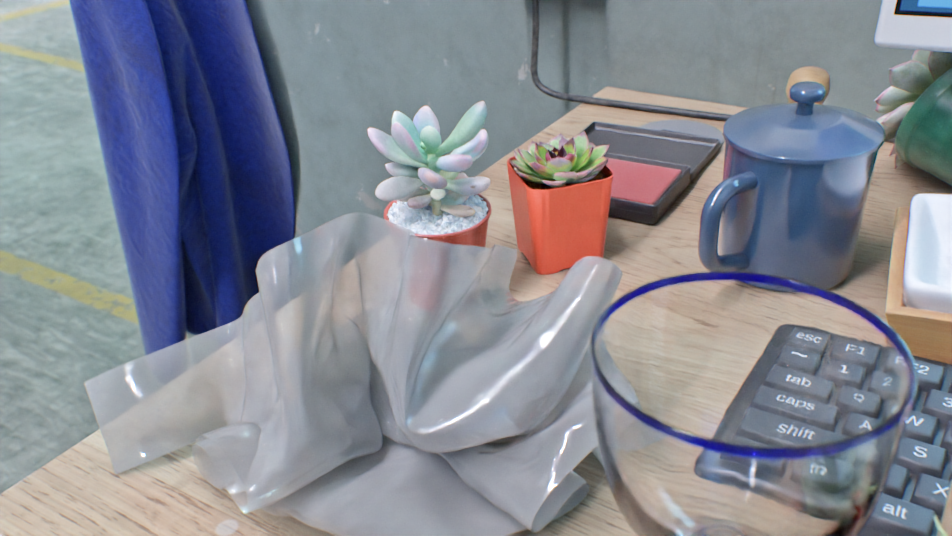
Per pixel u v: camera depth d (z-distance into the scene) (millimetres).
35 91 3181
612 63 893
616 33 877
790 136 535
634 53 876
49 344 1897
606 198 589
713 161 744
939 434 439
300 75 1132
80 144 2781
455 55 990
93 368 1819
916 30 577
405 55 1028
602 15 876
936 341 495
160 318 1234
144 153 1101
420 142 548
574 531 419
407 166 552
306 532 427
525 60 945
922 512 396
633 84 890
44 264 2177
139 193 1148
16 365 1842
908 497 410
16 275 2139
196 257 1194
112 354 1855
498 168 754
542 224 586
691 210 675
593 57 901
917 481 411
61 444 1634
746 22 807
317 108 1141
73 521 443
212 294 1239
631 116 833
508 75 964
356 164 1148
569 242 599
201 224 1197
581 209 588
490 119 1002
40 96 3139
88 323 1956
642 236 646
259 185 1256
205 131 1145
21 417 1704
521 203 600
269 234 1292
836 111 556
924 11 571
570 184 606
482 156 1031
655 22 851
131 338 1900
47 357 1859
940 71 645
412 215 561
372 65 1061
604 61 896
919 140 647
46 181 2567
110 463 475
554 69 930
